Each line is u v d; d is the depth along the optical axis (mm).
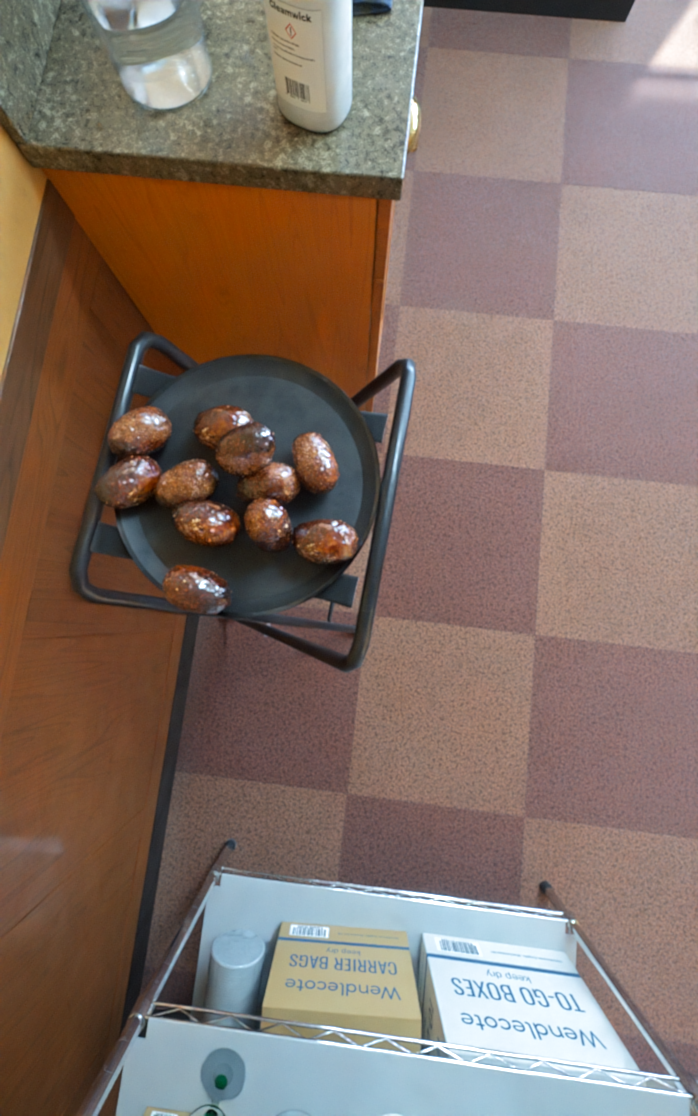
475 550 1364
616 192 1521
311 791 1278
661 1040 776
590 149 1544
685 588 1340
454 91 1583
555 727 1292
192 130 530
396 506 1386
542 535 1367
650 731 1287
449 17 1625
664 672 1309
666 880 1235
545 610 1337
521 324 1461
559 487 1387
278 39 451
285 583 590
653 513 1372
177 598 532
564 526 1370
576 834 1253
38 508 636
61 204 612
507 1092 688
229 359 621
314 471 554
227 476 613
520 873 1242
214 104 535
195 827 1269
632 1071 716
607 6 1577
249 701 1314
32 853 711
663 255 1487
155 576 584
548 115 1565
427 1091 690
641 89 1574
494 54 1601
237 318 829
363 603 564
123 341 799
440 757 1286
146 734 1082
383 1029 843
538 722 1295
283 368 622
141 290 783
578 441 1406
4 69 490
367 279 696
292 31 438
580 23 1614
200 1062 700
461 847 1253
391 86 535
